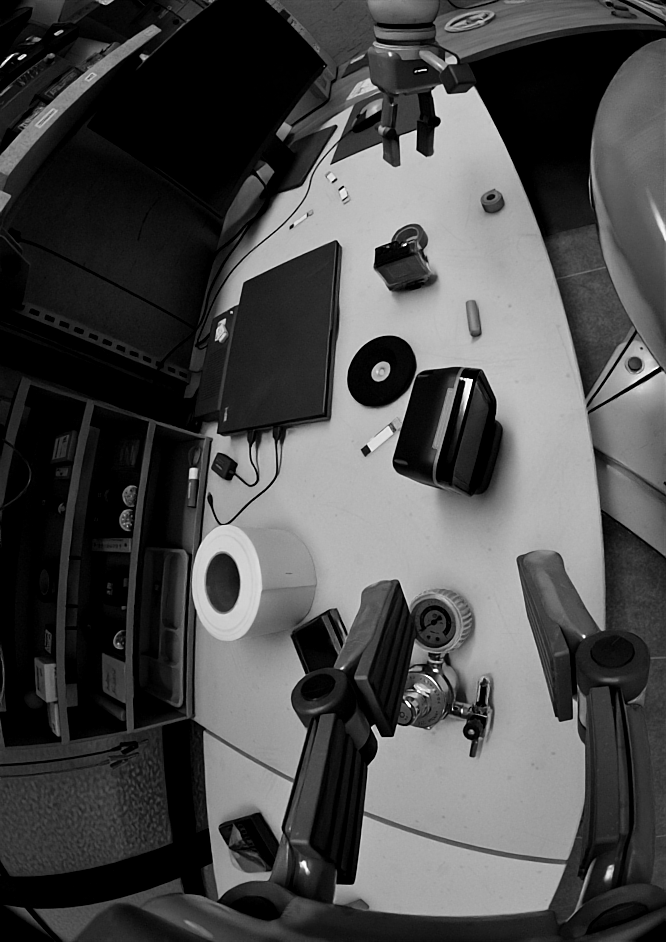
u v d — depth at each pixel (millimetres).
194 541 647
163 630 617
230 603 473
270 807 438
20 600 470
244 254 841
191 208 1006
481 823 281
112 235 782
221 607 453
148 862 527
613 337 917
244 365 641
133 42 384
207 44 479
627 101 139
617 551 813
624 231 149
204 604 457
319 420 543
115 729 467
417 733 355
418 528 417
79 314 715
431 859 291
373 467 473
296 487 547
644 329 167
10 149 266
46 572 458
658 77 118
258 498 594
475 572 367
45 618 454
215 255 936
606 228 166
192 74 503
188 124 560
